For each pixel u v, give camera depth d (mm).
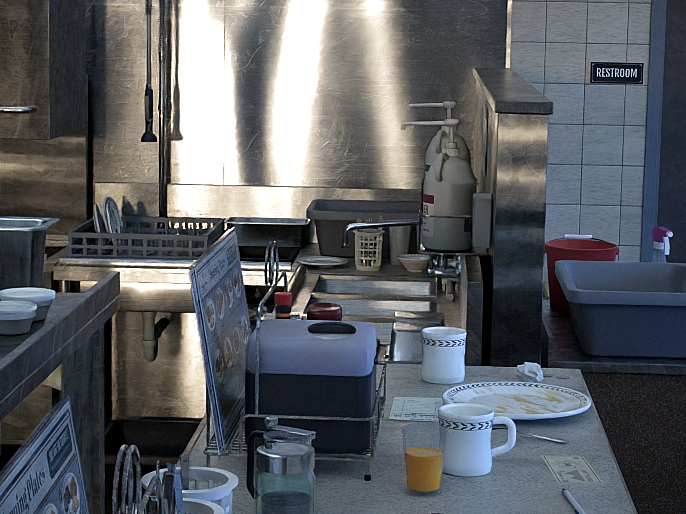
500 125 4149
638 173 6537
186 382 6753
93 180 6656
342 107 6563
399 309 5432
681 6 6450
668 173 6543
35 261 2074
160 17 6459
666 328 4297
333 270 5934
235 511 2304
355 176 6598
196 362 6739
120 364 6757
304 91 6562
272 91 6568
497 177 4168
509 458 2601
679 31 6463
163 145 6525
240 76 6567
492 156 4534
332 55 6536
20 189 6580
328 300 5440
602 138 6526
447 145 4710
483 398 2953
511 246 4191
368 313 5439
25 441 6086
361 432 2457
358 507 2332
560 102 6515
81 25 6396
